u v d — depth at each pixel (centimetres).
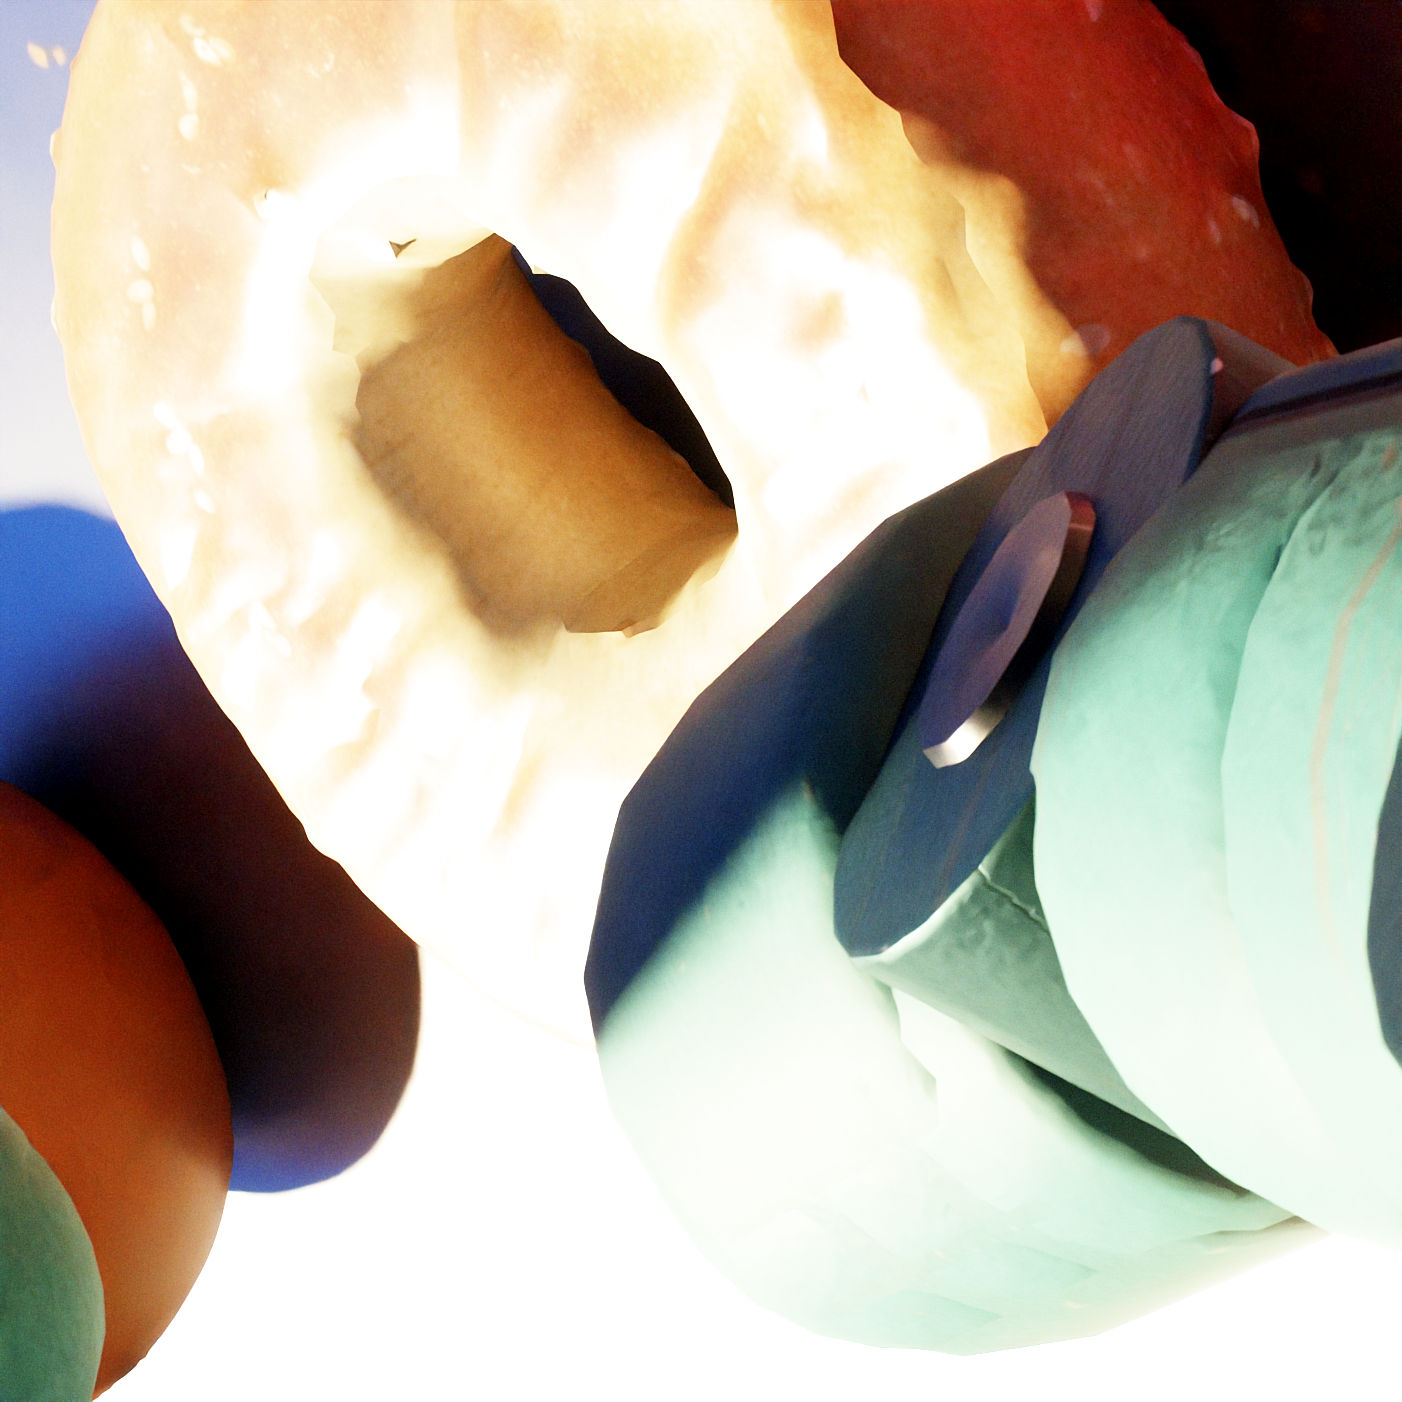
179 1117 29.5
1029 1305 9.5
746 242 18.6
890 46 17.8
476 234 20.9
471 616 21.6
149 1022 29.5
